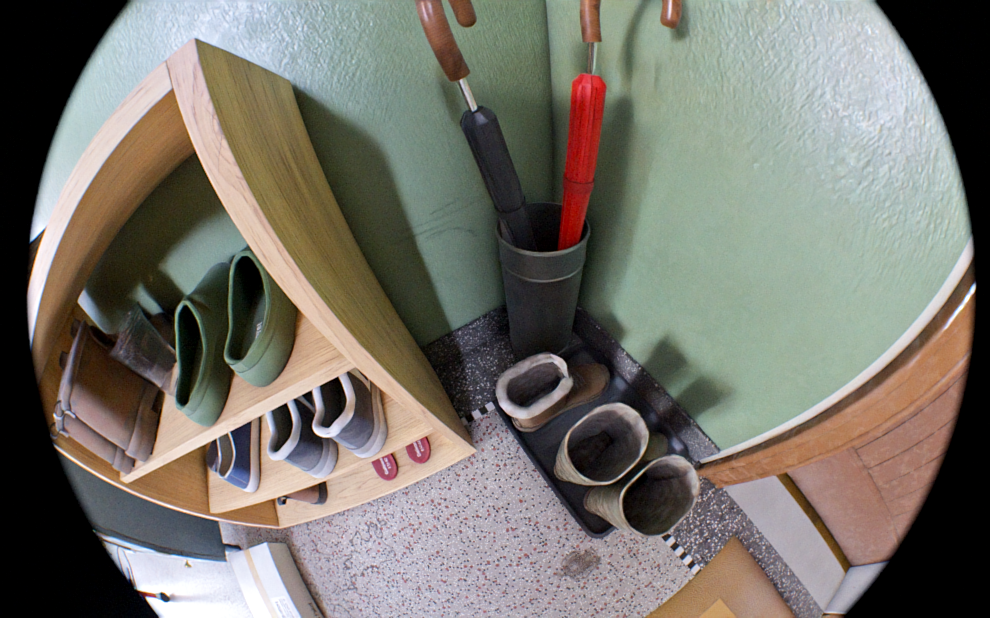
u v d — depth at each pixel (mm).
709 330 374
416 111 347
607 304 629
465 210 521
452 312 690
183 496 147
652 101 281
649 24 198
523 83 397
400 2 209
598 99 255
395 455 555
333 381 403
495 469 571
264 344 171
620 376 680
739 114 184
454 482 551
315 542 390
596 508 360
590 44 209
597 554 383
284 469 312
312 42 190
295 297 133
